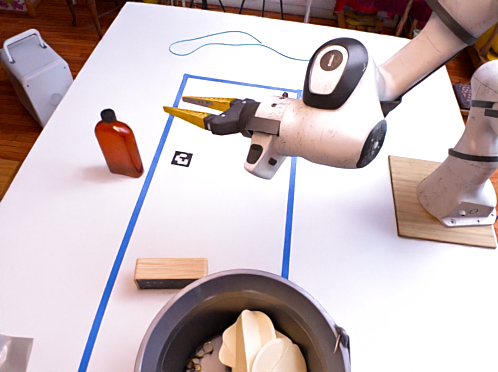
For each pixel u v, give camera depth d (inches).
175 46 52.22
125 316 30.12
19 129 81.13
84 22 107.47
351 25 109.44
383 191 39.81
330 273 33.76
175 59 50.48
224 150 41.53
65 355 27.83
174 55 50.98
